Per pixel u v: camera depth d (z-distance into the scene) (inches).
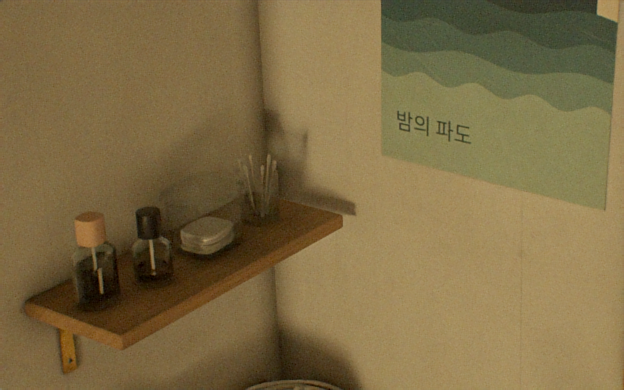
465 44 59.14
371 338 68.59
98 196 60.00
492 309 63.06
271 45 66.37
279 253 61.62
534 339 62.09
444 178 62.31
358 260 67.39
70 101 57.58
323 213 65.31
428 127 61.88
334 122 65.42
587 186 57.61
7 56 54.46
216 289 58.51
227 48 64.91
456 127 60.89
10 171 55.75
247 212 65.84
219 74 64.81
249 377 71.54
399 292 66.36
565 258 59.56
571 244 59.12
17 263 57.04
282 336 72.71
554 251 59.80
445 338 65.46
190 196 64.89
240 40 65.55
